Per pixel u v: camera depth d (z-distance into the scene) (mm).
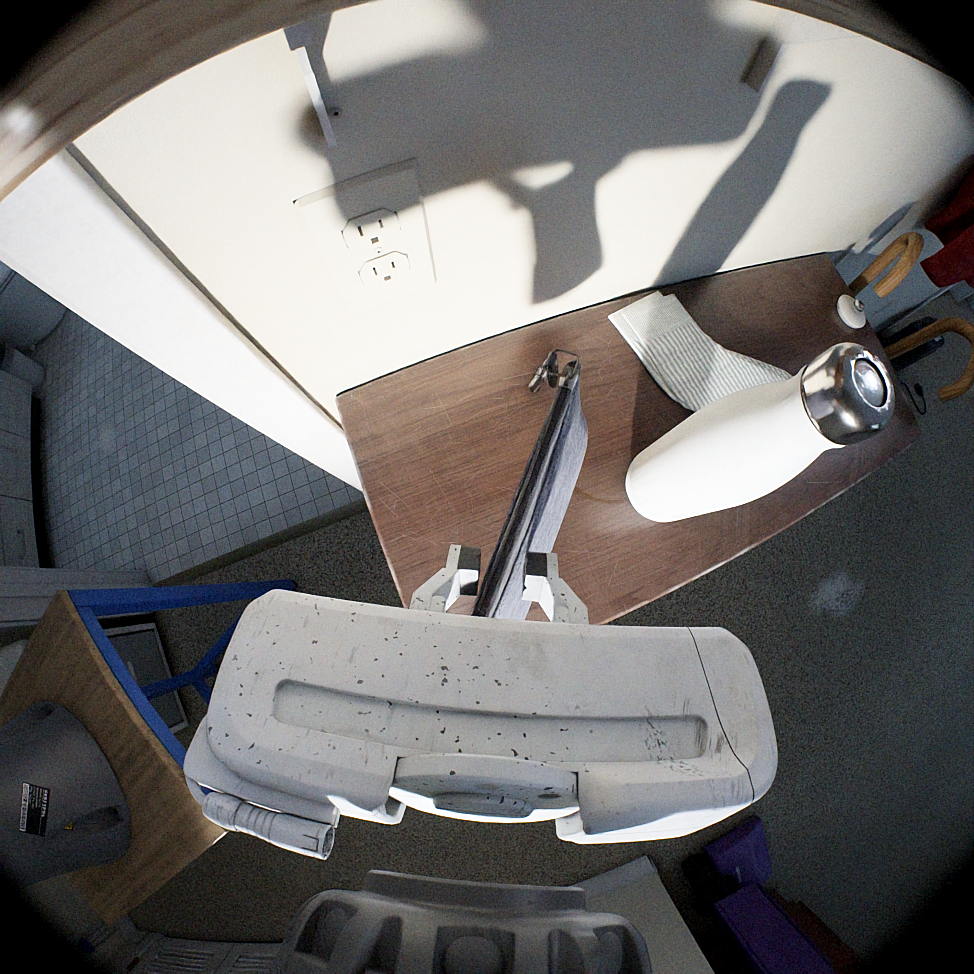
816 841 934
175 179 134
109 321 174
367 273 252
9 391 1031
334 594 1123
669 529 375
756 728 107
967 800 886
